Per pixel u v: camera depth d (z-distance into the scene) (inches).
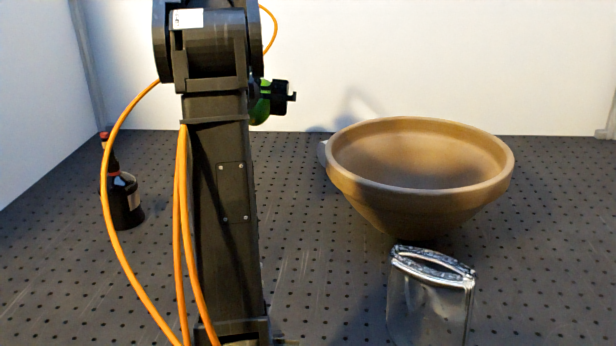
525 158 40.02
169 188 37.16
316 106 45.07
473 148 32.98
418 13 40.51
